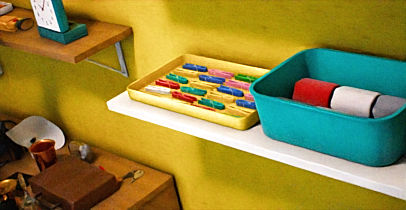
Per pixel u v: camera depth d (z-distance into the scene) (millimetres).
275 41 1568
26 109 2582
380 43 1377
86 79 2197
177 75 1683
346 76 1430
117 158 2231
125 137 2192
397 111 1171
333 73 1450
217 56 1725
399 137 1199
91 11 2011
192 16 1722
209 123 1471
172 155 2056
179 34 1787
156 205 2057
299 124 1286
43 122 2383
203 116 1477
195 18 1718
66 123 2418
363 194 1593
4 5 2261
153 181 2071
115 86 2101
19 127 2357
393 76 1352
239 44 1652
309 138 1287
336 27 1433
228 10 1626
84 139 2380
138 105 1610
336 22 1428
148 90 1654
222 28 1667
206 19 1692
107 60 2068
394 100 1290
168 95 1618
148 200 2027
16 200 2104
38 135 2374
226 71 1670
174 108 1535
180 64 1750
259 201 1869
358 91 1347
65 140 2406
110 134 2247
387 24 1346
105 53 2058
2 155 2395
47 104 2451
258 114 1369
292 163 1304
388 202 1551
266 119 1343
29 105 2551
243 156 1830
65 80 2290
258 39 1602
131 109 1599
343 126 1212
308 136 1286
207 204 2045
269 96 1306
